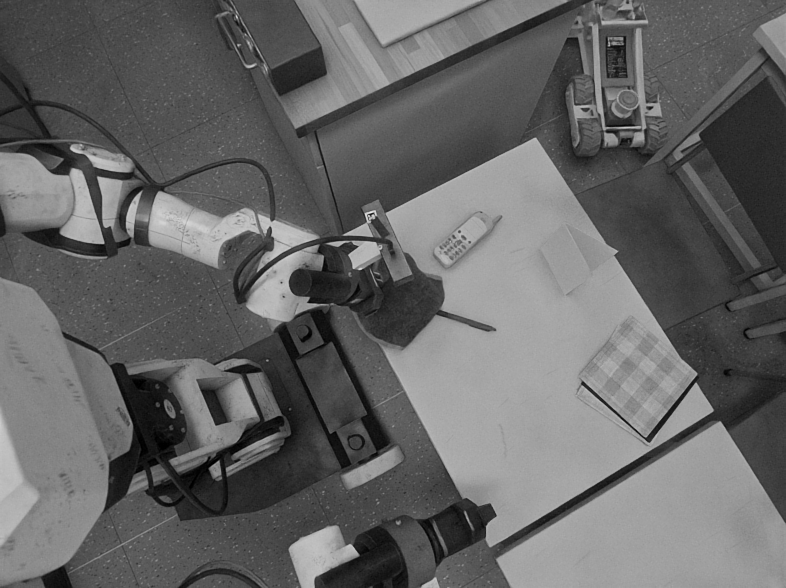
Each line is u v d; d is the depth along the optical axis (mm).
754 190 1166
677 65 1963
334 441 1469
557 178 1057
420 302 975
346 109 904
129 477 547
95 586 1558
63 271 1779
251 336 1730
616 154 1879
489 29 926
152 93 1932
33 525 354
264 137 1891
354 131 1023
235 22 890
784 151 1071
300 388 1525
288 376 1533
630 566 895
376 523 1602
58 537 384
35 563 366
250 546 1586
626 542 904
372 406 1680
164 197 652
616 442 942
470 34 923
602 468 932
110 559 1575
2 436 349
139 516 1604
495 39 937
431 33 924
